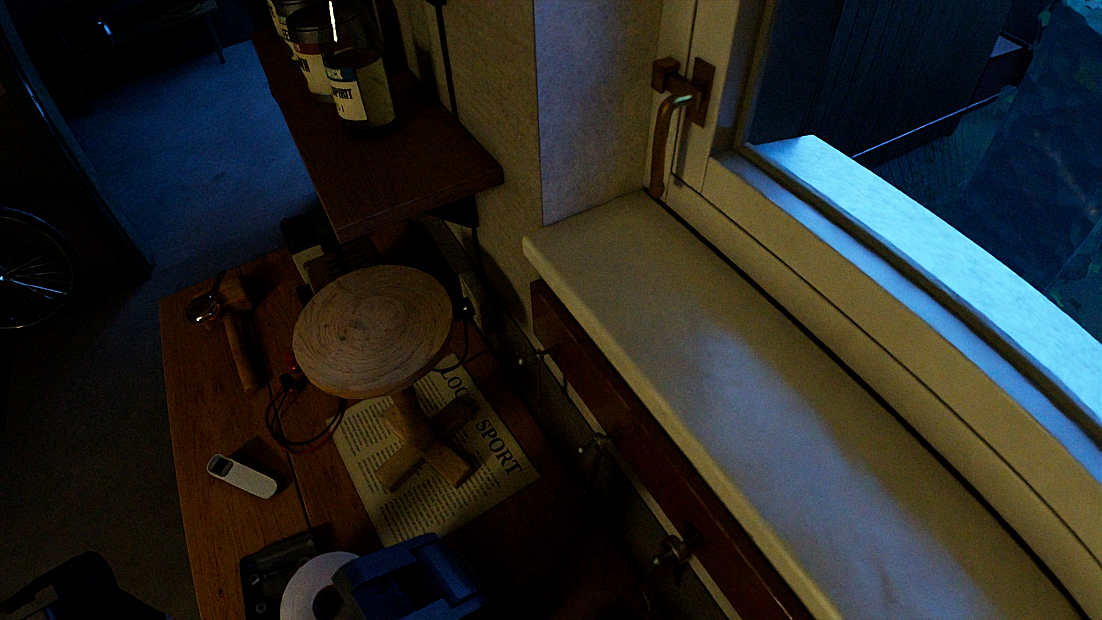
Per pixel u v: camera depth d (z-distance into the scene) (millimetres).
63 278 2337
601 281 524
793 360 455
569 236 568
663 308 499
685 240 557
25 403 2108
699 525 492
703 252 544
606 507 823
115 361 2245
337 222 570
